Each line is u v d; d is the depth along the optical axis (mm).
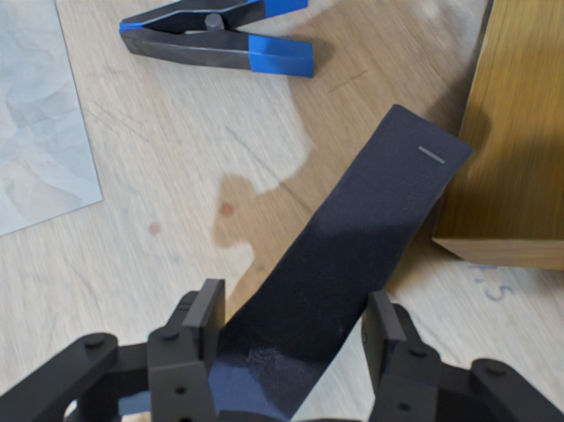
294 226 229
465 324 210
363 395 203
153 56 261
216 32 246
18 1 281
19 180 243
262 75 257
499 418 98
